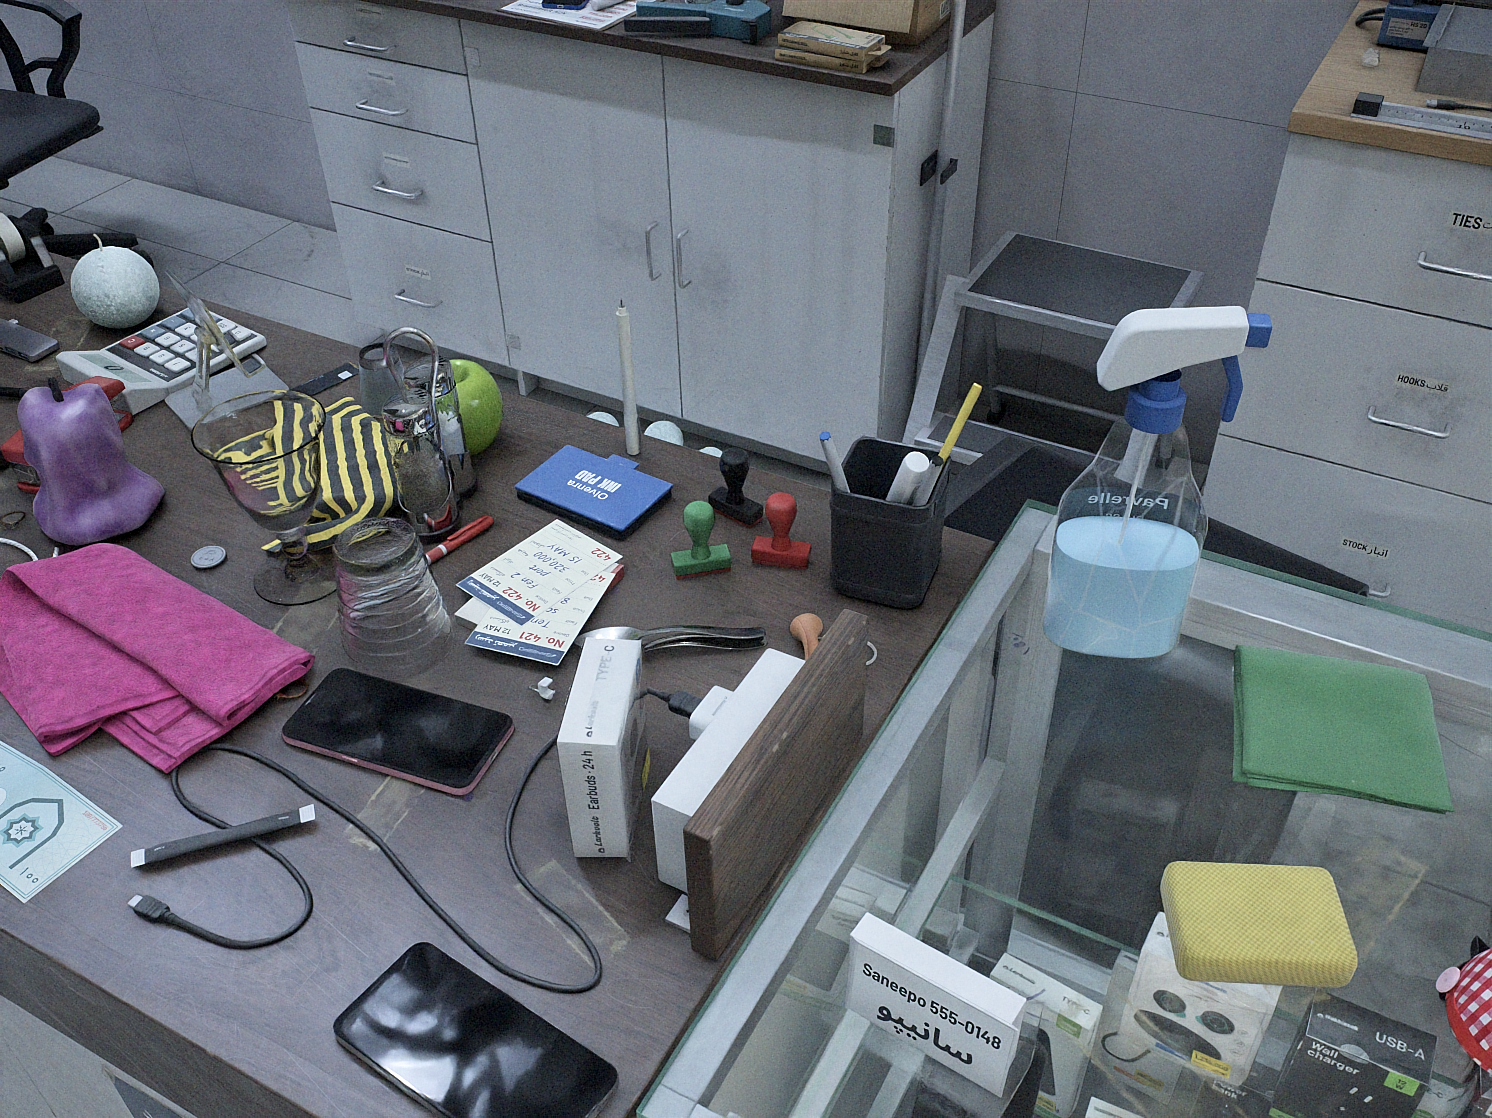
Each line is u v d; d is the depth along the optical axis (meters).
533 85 2.411
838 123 2.161
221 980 0.785
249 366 1.226
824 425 2.534
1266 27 2.176
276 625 1.019
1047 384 2.754
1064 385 2.736
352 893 0.830
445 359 1.073
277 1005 0.771
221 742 0.928
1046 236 2.569
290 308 3.231
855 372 2.428
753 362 2.530
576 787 0.803
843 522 0.984
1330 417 1.961
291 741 0.920
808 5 2.179
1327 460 2.001
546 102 2.419
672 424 2.690
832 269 2.325
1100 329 2.243
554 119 2.432
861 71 2.085
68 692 0.939
